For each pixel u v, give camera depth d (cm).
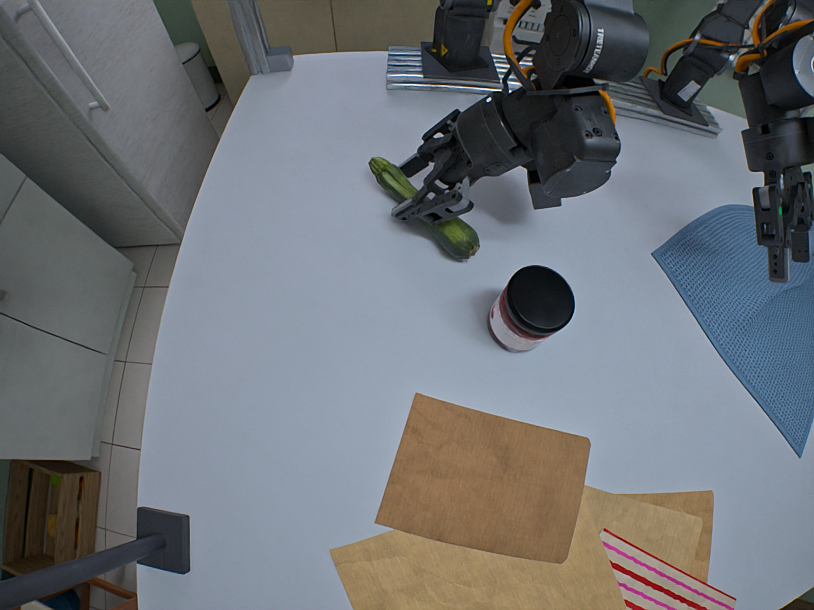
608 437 31.5
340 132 45.8
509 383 33.4
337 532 26.9
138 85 78.8
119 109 73.4
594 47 17.0
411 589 25.1
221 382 31.5
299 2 103.1
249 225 38.9
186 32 138.7
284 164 43.0
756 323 37.2
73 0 46.5
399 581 25.4
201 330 33.4
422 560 26.3
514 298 28.3
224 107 164.3
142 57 77.1
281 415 30.8
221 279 35.9
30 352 65.1
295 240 38.3
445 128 36.5
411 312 35.8
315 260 37.5
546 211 42.2
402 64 49.4
